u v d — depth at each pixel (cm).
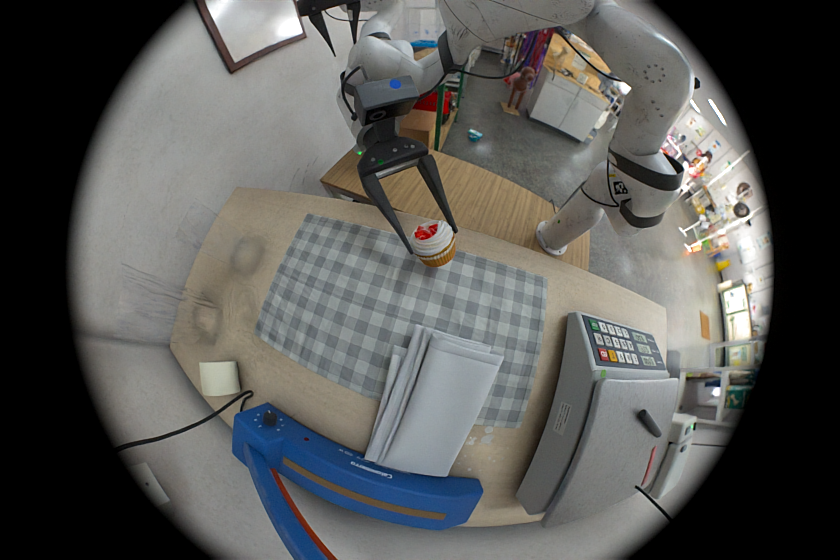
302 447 16.1
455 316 28.2
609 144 19.9
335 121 78.6
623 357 17.6
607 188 24.2
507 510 15.2
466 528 14.6
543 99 156.5
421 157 23.9
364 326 27.7
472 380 19.3
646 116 8.0
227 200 38.4
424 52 78.6
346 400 23.8
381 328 27.5
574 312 24.9
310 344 26.4
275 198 37.0
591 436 11.6
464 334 27.3
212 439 13.9
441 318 28.1
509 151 165.2
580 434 13.6
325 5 8.5
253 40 17.4
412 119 119.2
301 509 11.8
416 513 12.6
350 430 22.0
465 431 18.4
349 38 49.8
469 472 19.3
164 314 23.5
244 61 20.5
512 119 194.4
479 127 180.0
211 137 26.6
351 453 19.2
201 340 24.8
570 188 151.3
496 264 31.1
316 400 23.4
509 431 21.7
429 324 27.8
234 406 21.0
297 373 24.8
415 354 22.1
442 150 161.2
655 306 27.3
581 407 15.7
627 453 9.1
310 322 27.6
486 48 400.5
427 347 22.1
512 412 22.8
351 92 19.3
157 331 20.4
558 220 41.4
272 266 31.0
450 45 13.5
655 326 25.5
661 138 8.5
